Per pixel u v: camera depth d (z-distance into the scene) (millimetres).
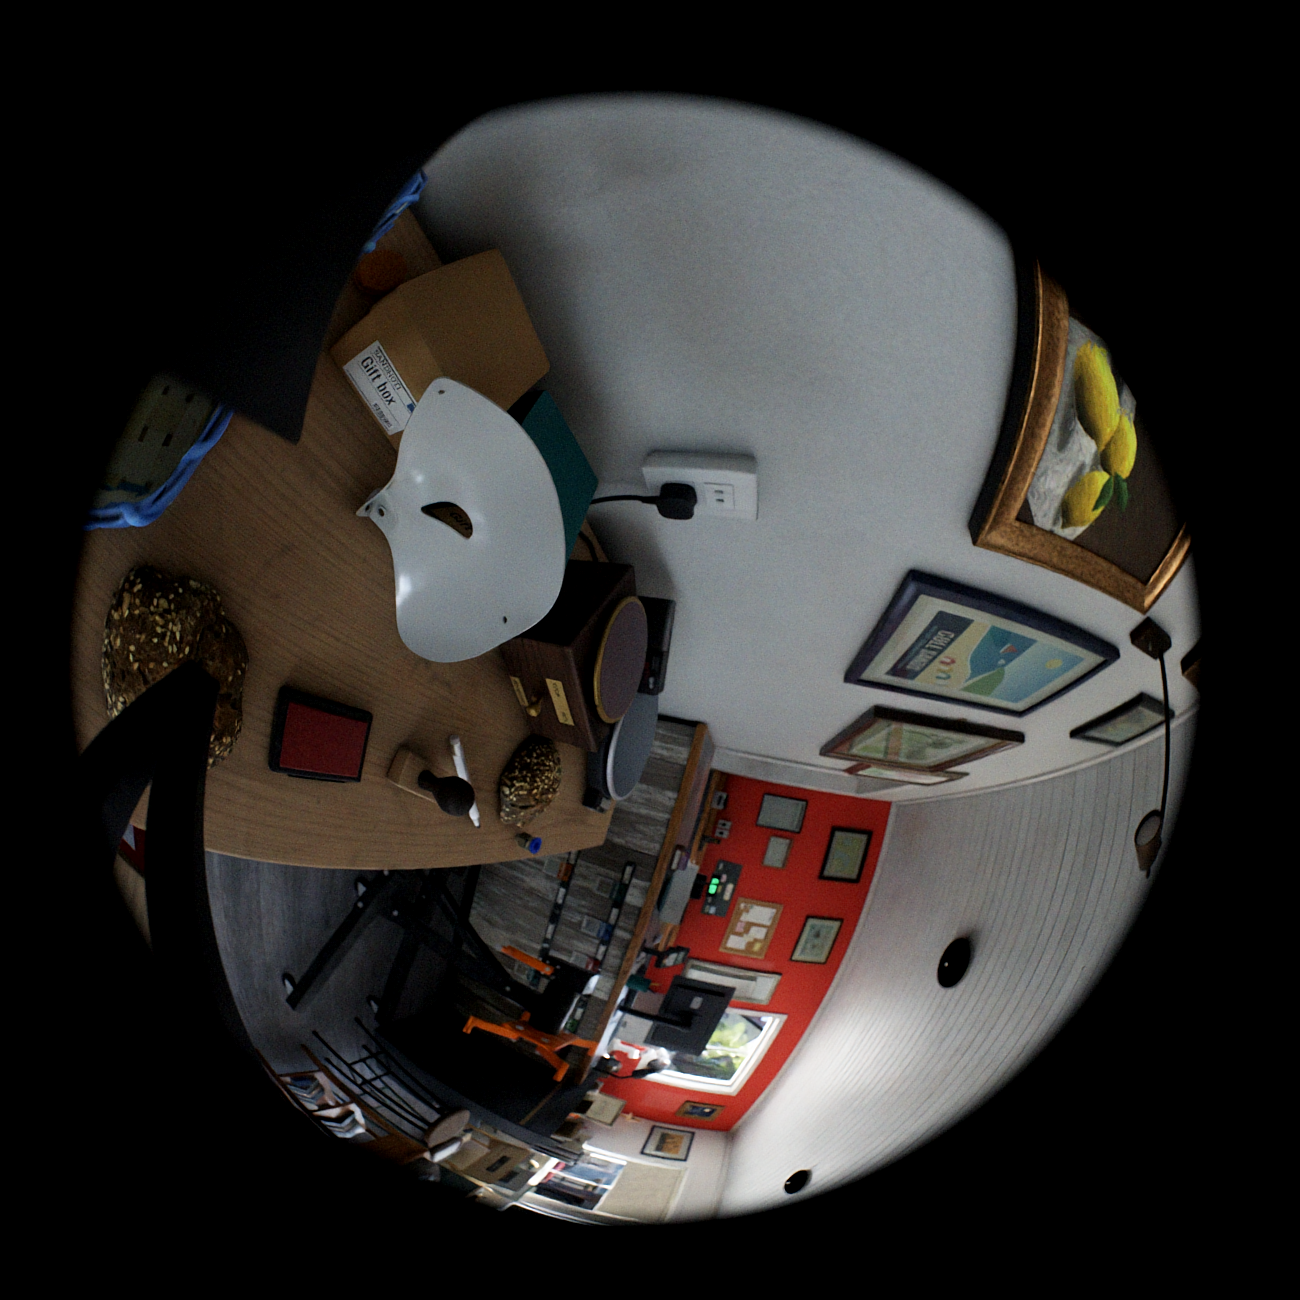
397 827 263
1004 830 1157
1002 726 685
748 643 755
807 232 103
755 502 360
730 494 358
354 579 205
